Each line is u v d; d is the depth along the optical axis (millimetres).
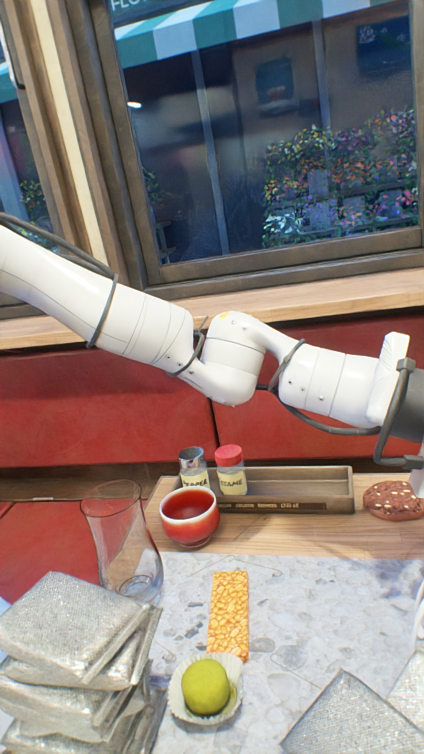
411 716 397
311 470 782
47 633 412
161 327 501
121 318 487
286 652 524
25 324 1252
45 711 405
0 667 435
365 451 1178
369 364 513
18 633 415
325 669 498
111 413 1308
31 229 487
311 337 1104
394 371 463
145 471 1400
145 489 1371
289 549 666
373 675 482
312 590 594
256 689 491
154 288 1246
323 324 1095
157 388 1246
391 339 474
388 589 576
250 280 1169
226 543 697
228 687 480
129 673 399
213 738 453
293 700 474
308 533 688
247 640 531
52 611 436
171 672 525
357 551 642
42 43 1059
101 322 483
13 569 1154
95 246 1205
